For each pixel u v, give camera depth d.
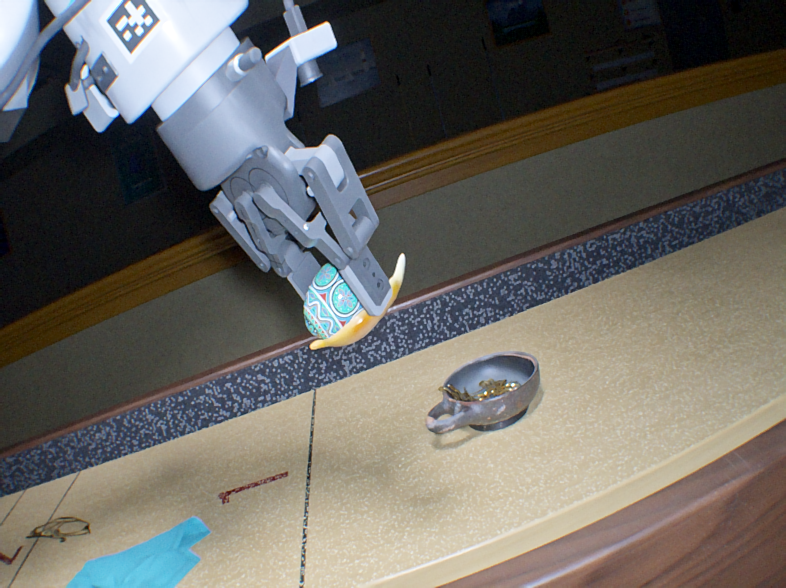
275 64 0.386
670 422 0.617
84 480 0.992
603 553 0.420
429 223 2.417
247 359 1.129
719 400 0.613
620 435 0.634
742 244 0.972
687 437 0.581
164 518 0.789
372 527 0.641
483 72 7.772
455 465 0.699
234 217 0.425
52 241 7.648
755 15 7.869
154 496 0.859
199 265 2.349
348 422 0.890
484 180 2.400
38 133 5.864
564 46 7.781
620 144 2.418
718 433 0.567
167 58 0.298
